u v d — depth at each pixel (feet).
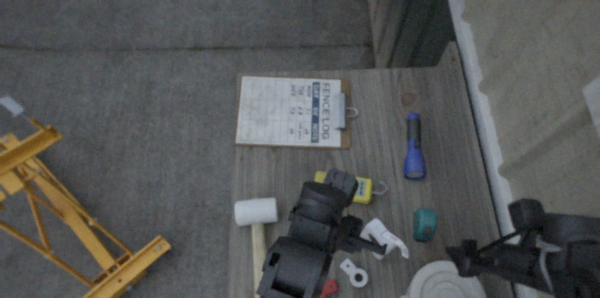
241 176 3.139
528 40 2.454
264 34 7.243
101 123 6.474
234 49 7.100
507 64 2.686
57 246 5.708
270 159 3.202
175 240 5.775
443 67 3.419
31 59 6.898
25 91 6.660
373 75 3.536
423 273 2.541
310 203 1.445
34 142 4.524
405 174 3.061
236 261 2.884
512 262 1.811
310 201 1.450
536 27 2.360
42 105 6.572
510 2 2.665
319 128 3.302
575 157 2.086
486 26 3.001
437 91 3.484
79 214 5.676
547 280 1.613
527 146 2.415
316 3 7.549
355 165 3.199
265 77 3.481
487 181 2.944
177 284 5.543
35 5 7.310
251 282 2.830
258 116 3.331
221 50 7.085
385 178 3.161
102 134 6.399
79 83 6.751
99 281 5.396
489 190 3.005
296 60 7.044
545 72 2.311
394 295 2.819
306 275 1.306
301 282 1.307
